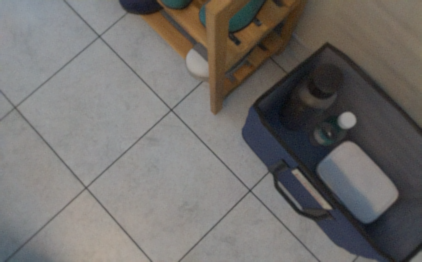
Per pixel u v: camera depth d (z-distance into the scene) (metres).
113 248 0.863
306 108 0.704
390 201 0.800
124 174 0.898
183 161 0.904
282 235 0.866
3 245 0.866
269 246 0.861
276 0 0.831
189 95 0.939
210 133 0.918
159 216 0.877
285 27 0.814
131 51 0.964
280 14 0.656
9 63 0.960
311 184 0.632
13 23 0.983
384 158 0.810
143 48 0.966
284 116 0.847
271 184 0.891
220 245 0.863
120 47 0.967
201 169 0.900
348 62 0.663
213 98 0.782
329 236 0.849
